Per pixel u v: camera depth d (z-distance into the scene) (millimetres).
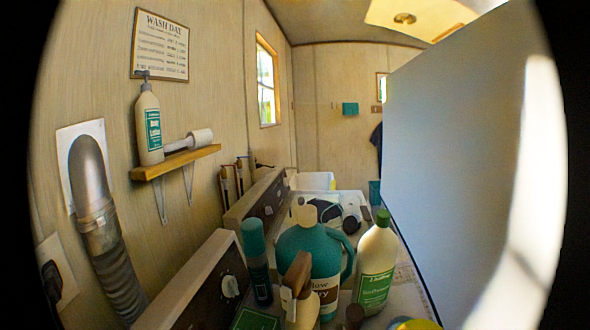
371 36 1908
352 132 2407
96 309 108
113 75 205
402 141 805
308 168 2655
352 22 1617
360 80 2223
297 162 2670
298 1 1267
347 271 365
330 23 1682
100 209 142
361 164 2476
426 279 470
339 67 2246
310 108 2458
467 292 229
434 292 396
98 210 137
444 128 412
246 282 466
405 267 1496
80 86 110
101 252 132
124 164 269
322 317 360
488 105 195
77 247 100
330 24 1705
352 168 2517
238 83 891
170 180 444
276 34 1586
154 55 330
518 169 110
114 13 153
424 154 566
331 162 2564
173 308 219
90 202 122
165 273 379
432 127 492
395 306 358
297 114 2514
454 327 237
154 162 306
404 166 786
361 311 260
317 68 2311
